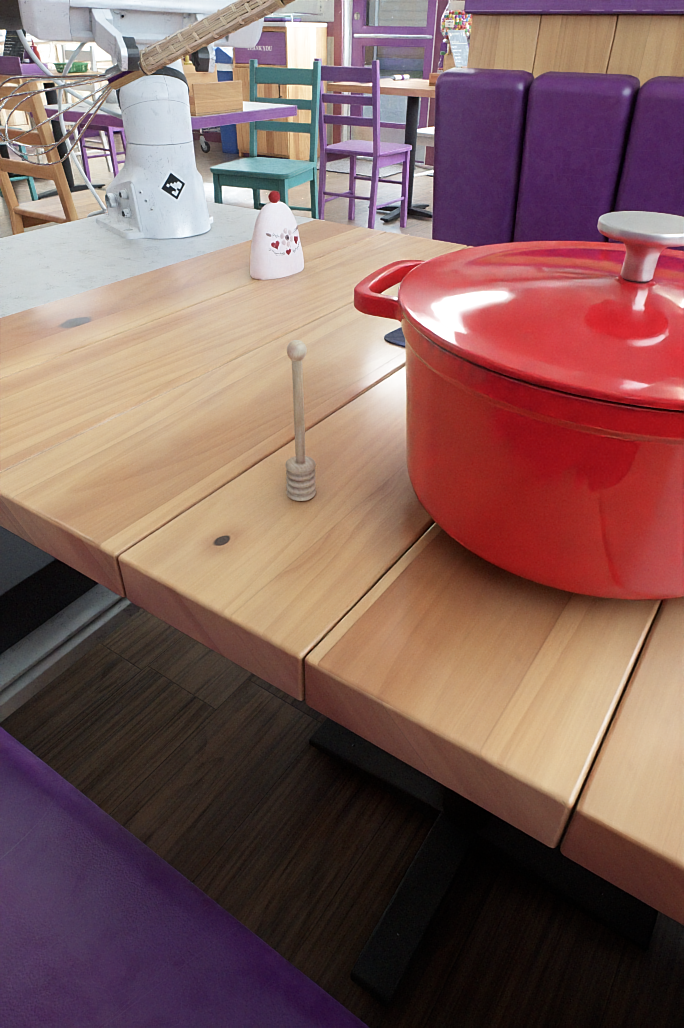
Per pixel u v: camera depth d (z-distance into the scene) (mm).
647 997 863
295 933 920
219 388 602
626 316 336
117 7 536
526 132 1249
